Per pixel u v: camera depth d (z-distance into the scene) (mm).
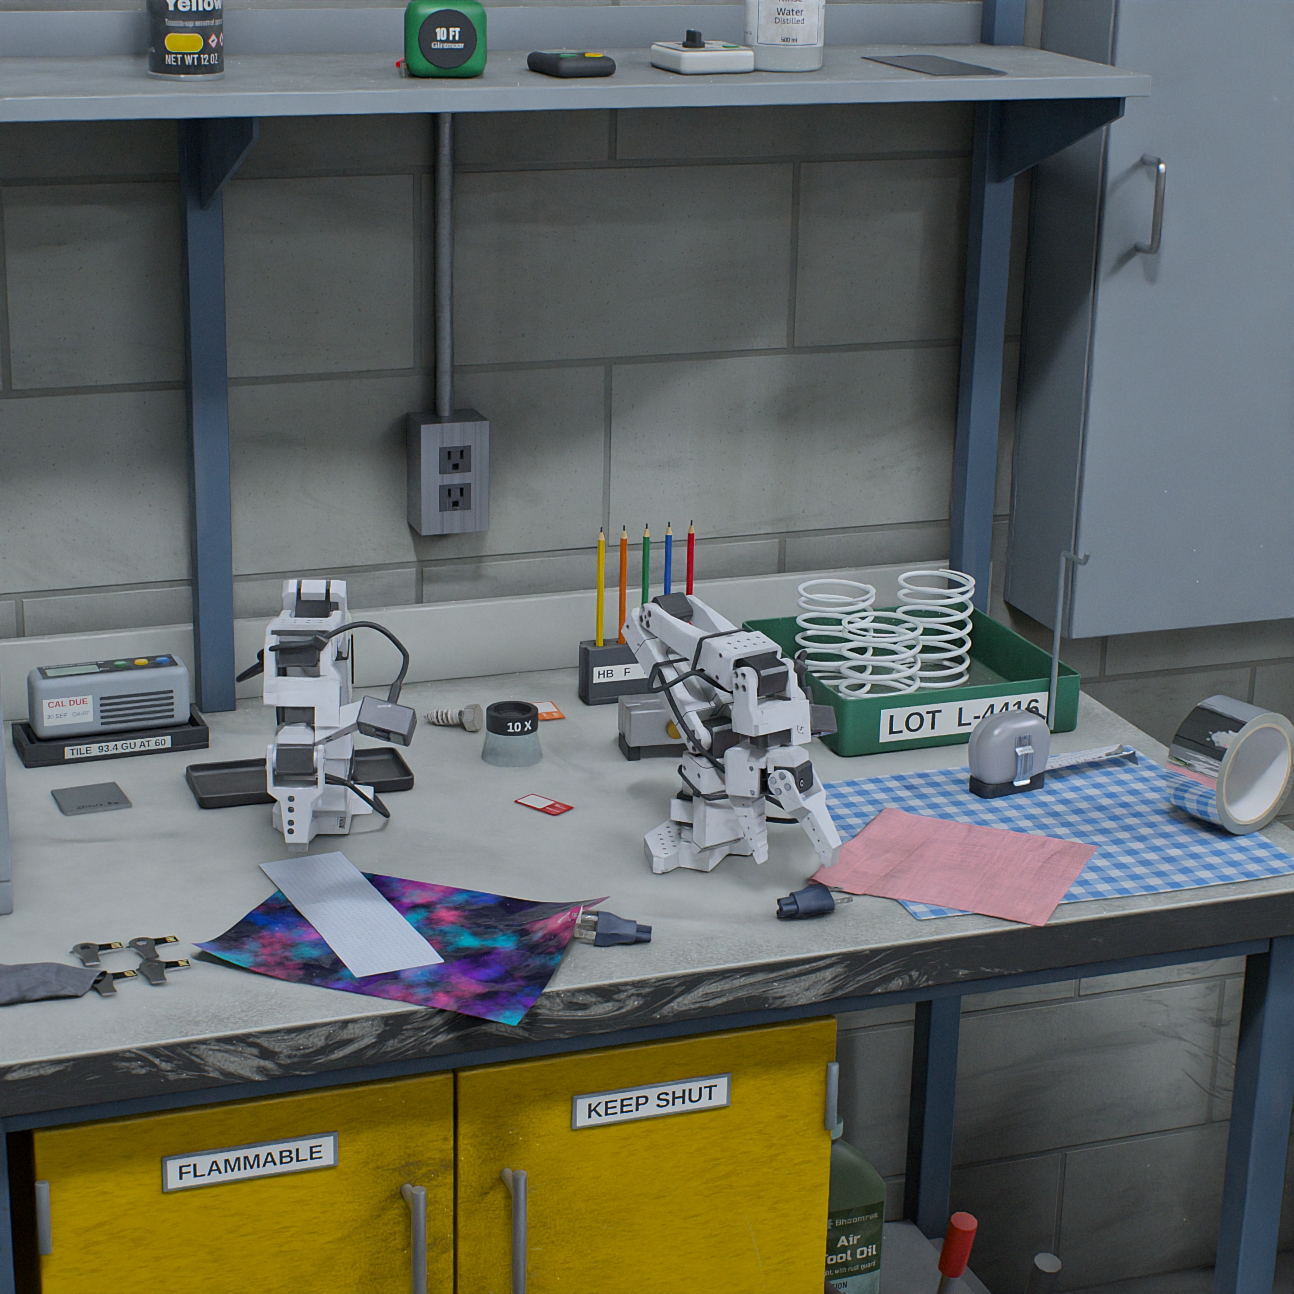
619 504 2868
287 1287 2165
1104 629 2934
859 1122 3217
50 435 2639
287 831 2128
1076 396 2865
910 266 2901
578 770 2582
